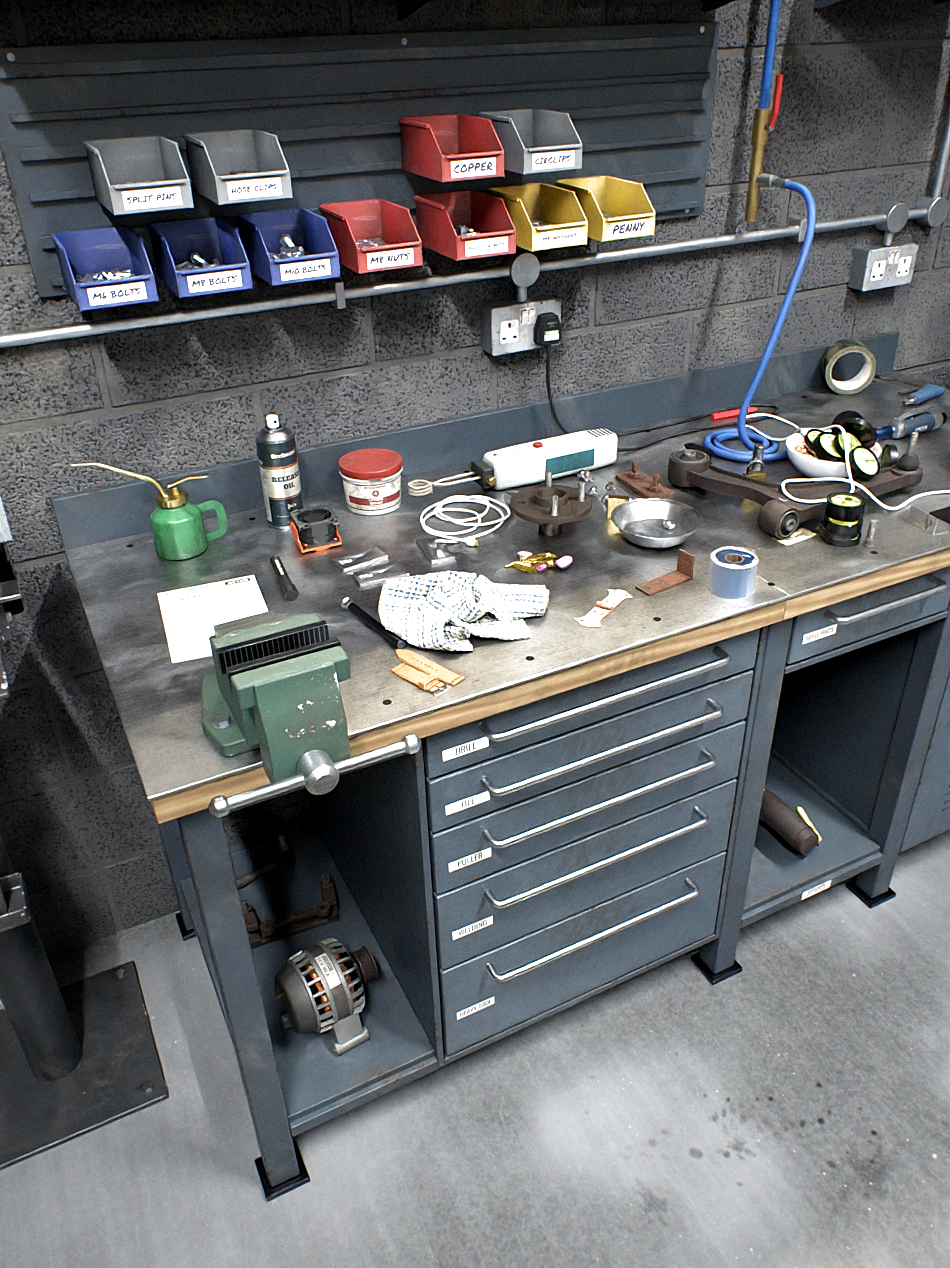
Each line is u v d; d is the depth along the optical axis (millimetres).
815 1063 1816
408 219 1533
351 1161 1681
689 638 1422
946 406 2137
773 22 1754
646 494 1770
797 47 1862
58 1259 1559
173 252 1509
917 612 1698
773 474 1851
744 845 1796
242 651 1085
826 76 1916
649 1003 1933
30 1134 1722
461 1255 1550
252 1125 1740
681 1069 1812
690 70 1769
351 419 1803
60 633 1740
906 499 1746
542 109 1680
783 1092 1769
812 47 1876
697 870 1765
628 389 2028
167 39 1399
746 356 2156
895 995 1936
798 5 1818
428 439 1871
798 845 1953
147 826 2021
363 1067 1653
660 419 2103
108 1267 1547
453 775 1373
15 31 1321
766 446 1936
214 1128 1737
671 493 1771
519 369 1912
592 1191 1629
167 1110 1767
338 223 1520
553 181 1750
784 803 2027
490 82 1619
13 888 1519
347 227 1490
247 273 1423
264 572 1572
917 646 1826
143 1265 1549
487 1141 1705
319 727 1066
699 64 1771
